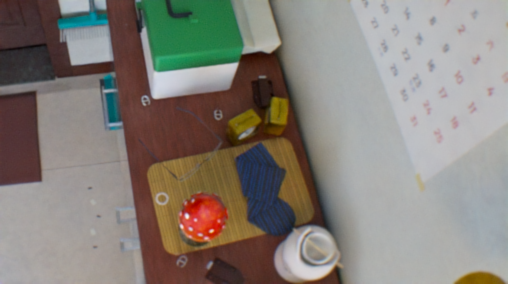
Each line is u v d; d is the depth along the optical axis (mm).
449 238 642
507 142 520
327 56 1023
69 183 2060
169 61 1076
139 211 1088
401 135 766
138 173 1132
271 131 1142
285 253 939
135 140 1172
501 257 529
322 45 1041
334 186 1044
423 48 683
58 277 1867
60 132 2174
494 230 544
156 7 1125
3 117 2207
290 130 1178
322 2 1014
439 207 667
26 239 1943
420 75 697
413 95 721
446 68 632
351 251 974
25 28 2258
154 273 1020
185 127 1187
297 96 1217
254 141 1166
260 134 1174
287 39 1241
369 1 823
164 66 1092
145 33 1187
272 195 1079
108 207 2008
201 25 1100
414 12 695
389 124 802
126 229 1962
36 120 2199
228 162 1138
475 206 584
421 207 716
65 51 2122
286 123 1187
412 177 739
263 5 1298
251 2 1314
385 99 808
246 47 1234
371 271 887
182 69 1113
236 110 1207
